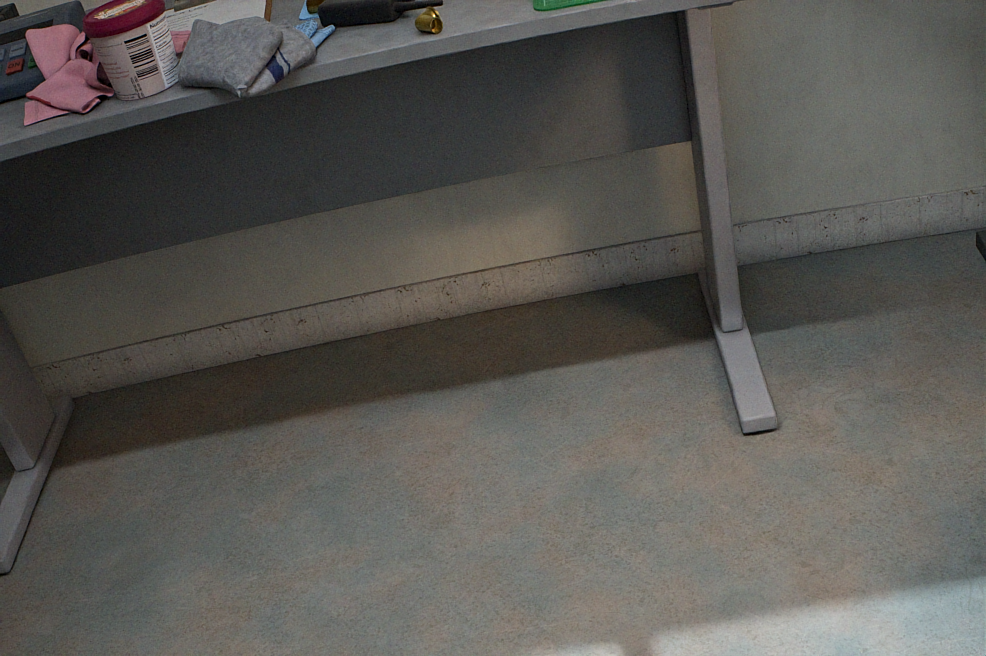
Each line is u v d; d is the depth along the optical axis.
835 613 1.776
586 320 2.433
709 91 1.925
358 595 1.969
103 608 2.056
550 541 1.984
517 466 2.135
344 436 2.287
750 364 2.169
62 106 1.594
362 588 1.979
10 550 2.171
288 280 2.443
